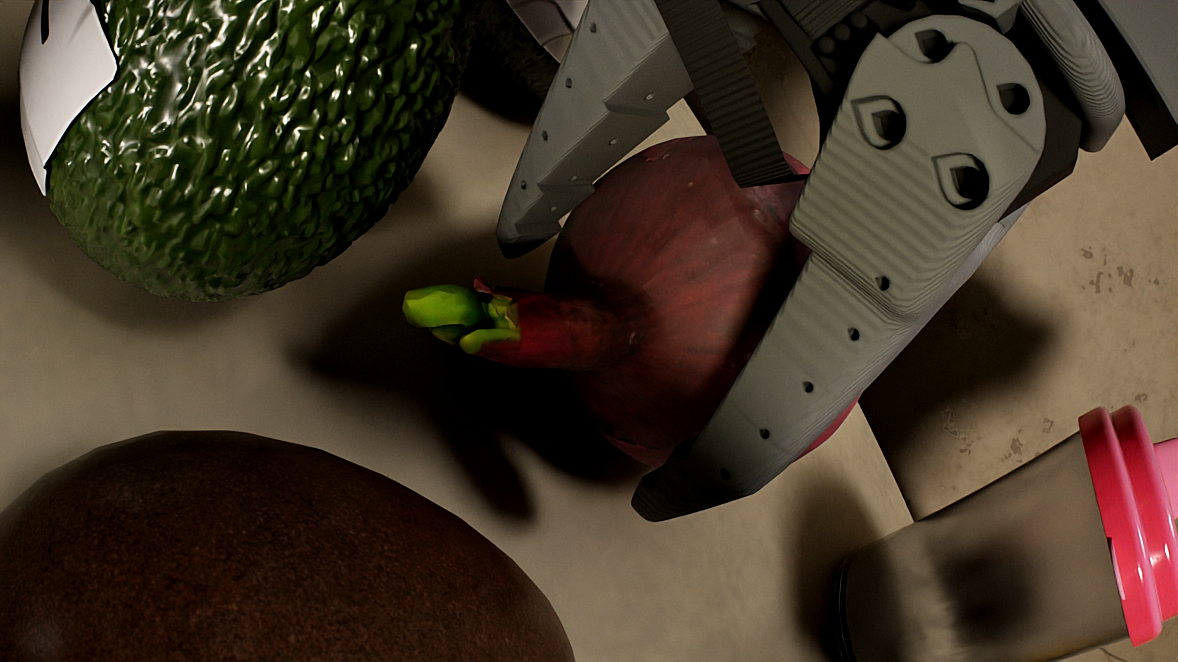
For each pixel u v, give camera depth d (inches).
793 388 3.37
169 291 3.10
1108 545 4.77
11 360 2.98
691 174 4.67
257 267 3.08
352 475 2.41
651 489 4.23
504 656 2.18
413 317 3.56
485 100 7.60
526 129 7.88
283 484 2.04
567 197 4.67
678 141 5.11
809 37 2.72
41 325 3.22
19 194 3.36
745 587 6.65
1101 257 10.27
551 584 5.10
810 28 2.68
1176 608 4.36
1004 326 11.88
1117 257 10.04
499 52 6.90
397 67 2.68
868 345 3.01
